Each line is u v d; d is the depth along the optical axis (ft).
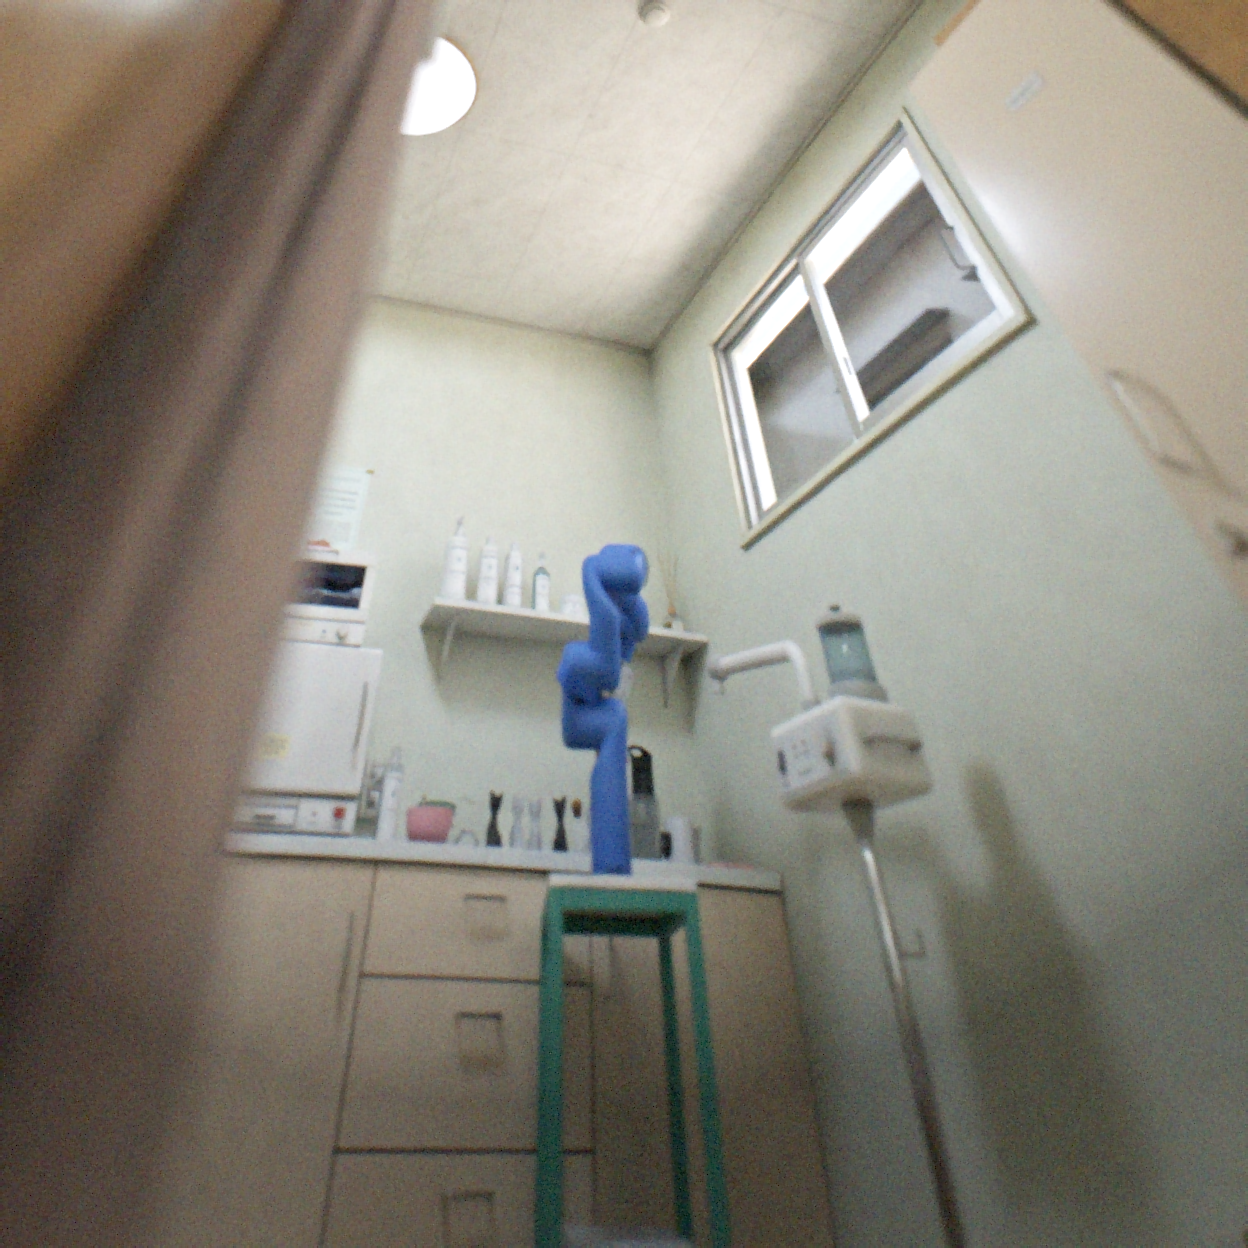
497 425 10.353
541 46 8.280
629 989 6.022
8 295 0.745
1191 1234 3.692
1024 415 5.513
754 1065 5.951
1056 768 4.805
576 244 10.455
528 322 11.656
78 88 0.886
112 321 1.533
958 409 6.059
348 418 9.811
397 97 1.856
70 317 0.924
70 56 0.920
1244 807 3.933
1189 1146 3.808
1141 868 4.284
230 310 1.293
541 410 10.722
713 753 8.059
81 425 1.074
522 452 10.184
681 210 9.970
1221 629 4.179
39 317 0.834
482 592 8.392
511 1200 5.174
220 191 1.568
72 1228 0.686
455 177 9.635
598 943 6.142
